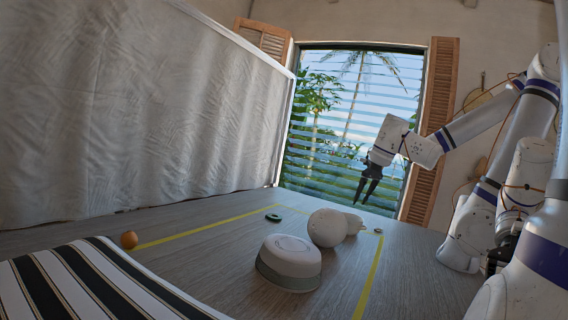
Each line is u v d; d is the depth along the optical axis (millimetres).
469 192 1402
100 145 632
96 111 592
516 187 374
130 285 264
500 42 1166
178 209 907
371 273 657
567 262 83
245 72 1183
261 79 1330
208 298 443
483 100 1294
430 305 500
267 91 1399
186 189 1046
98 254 307
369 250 832
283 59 1917
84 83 534
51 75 446
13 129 388
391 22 1591
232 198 1216
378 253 813
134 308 224
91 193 630
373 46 1755
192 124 980
